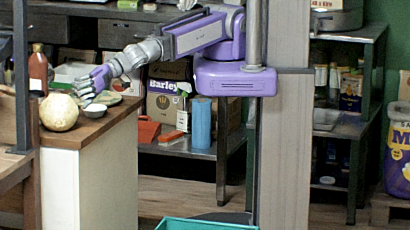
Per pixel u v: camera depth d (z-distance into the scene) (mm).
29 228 3680
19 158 3512
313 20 5194
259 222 4268
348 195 5174
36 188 3645
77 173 3665
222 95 4040
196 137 5441
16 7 3442
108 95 4107
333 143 5494
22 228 3783
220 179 5376
